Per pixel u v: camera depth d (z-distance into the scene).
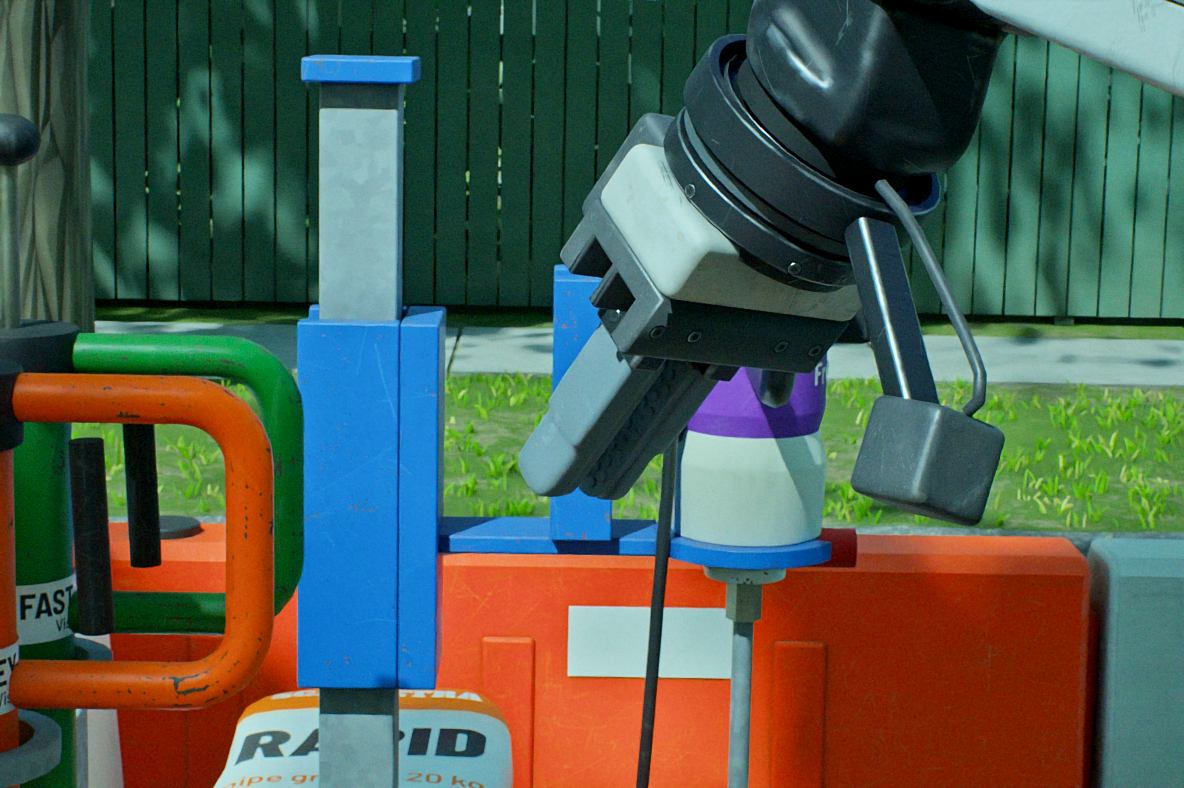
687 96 0.590
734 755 1.595
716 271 0.588
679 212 0.586
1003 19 0.513
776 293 0.606
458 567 3.037
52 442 1.176
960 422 0.537
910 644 3.056
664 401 0.642
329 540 1.526
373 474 1.520
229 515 1.062
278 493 1.189
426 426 1.515
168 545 3.043
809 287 0.595
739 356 0.621
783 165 0.568
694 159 0.587
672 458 1.531
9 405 1.046
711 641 3.048
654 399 0.644
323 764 1.571
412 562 1.529
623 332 0.598
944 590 3.051
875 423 0.549
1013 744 3.069
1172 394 9.131
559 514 1.529
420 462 1.519
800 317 0.620
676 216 0.586
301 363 1.507
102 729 2.809
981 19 0.566
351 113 1.502
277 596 1.198
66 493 1.190
